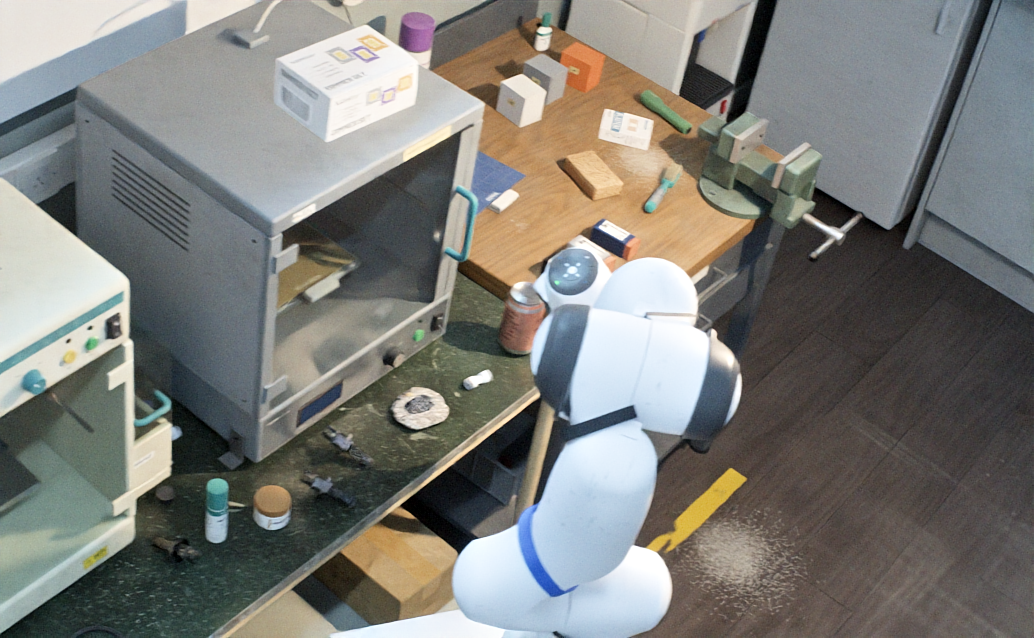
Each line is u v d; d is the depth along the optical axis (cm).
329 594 293.3
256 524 223.1
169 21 250.7
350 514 227.6
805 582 336.4
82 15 233.0
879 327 407.5
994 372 401.7
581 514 159.7
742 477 357.6
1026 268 412.6
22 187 236.3
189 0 252.0
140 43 247.8
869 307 413.2
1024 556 352.4
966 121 404.7
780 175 285.6
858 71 416.5
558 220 285.2
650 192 296.5
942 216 423.3
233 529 221.6
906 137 416.1
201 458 230.7
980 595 341.1
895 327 408.7
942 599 338.5
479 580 174.8
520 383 254.4
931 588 340.6
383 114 221.0
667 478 353.6
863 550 346.2
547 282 197.8
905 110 412.4
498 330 263.1
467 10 324.1
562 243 280.3
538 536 168.4
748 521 347.5
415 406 243.5
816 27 418.8
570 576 168.3
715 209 295.8
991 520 359.8
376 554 286.0
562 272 197.2
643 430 341.1
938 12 392.0
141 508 221.4
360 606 289.0
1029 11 377.5
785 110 438.3
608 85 322.7
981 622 335.0
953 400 390.4
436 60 315.1
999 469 373.7
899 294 419.9
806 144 290.5
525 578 171.7
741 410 374.6
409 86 221.9
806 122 435.5
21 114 233.4
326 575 292.3
